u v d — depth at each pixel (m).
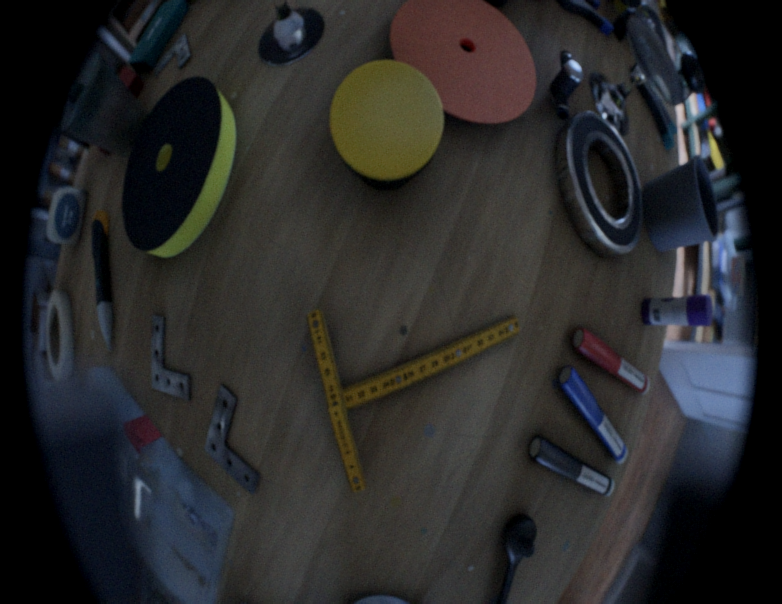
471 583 0.216
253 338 0.212
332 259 0.213
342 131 0.162
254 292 0.212
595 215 0.195
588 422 0.210
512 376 0.217
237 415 0.211
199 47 0.208
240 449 0.211
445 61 0.194
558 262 0.218
